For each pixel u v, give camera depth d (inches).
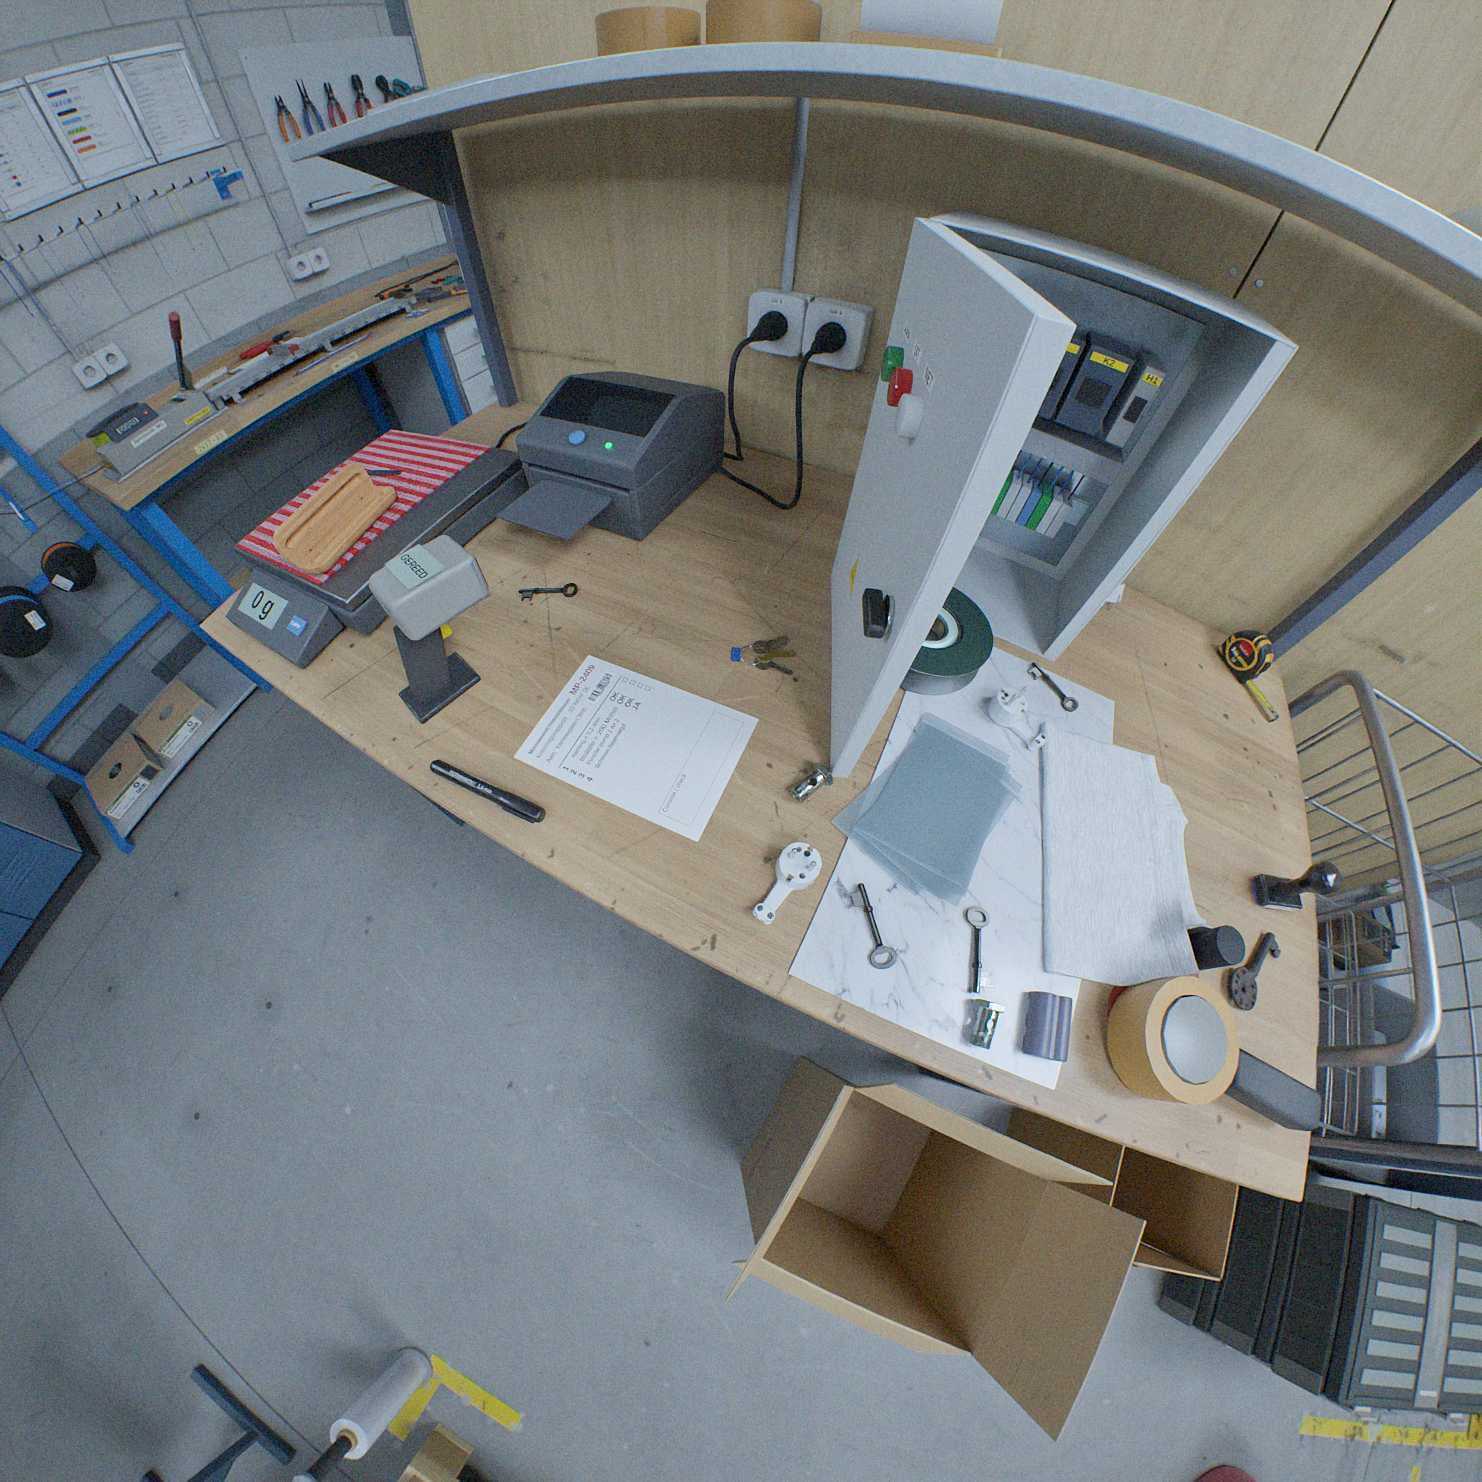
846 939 15.94
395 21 39.15
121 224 31.74
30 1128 31.21
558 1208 35.73
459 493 24.31
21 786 44.25
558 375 33.49
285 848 52.19
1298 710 22.13
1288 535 18.63
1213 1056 11.51
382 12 37.14
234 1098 37.60
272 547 22.52
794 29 9.59
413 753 19.44
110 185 28.30
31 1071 34.51
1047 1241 20.21
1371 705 16.91
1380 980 34.32
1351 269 9.89
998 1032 14.23
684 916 16.42
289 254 50.95
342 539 21.45
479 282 27.15
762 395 28.57
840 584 21.52
